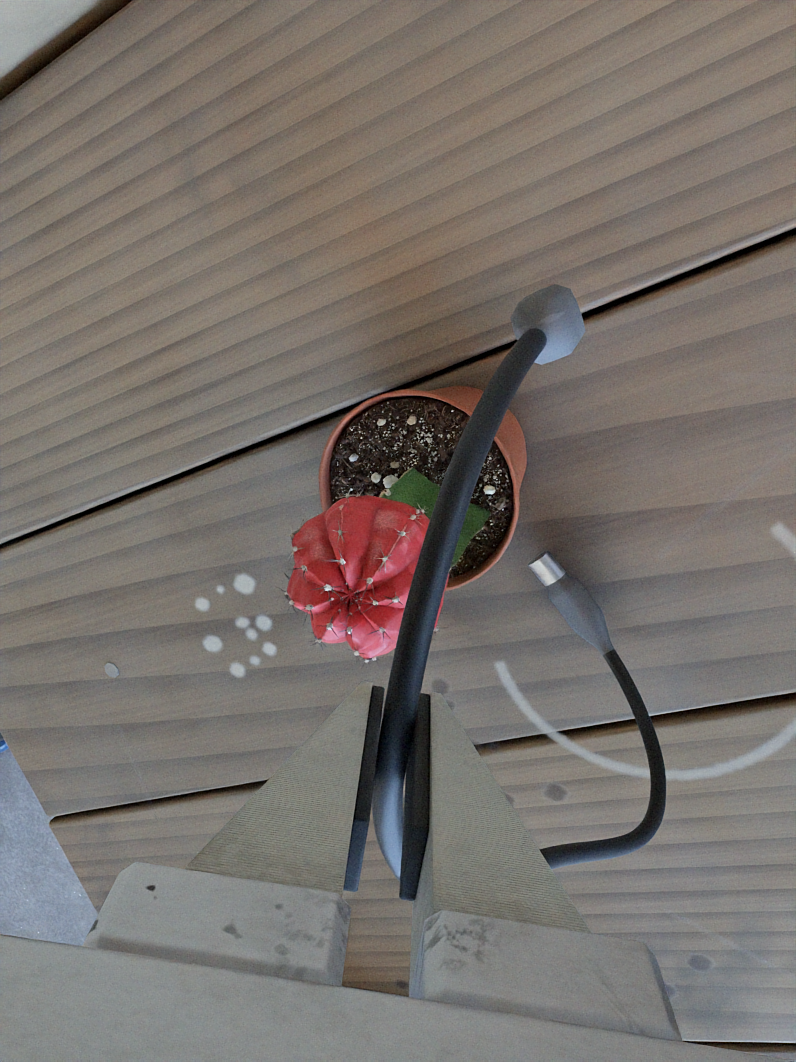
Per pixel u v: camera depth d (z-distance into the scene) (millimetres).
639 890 342
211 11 280
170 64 292
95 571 387
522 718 334
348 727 114
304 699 370
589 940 79
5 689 438
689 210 251
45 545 392
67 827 459
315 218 292
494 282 279
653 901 342
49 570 397
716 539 283
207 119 294
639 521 290
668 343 267
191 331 325
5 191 333
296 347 312
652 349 269
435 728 118
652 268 260
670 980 353
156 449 351
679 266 258
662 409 274
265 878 83
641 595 299
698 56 238
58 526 388
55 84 309
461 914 79
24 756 452
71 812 455
